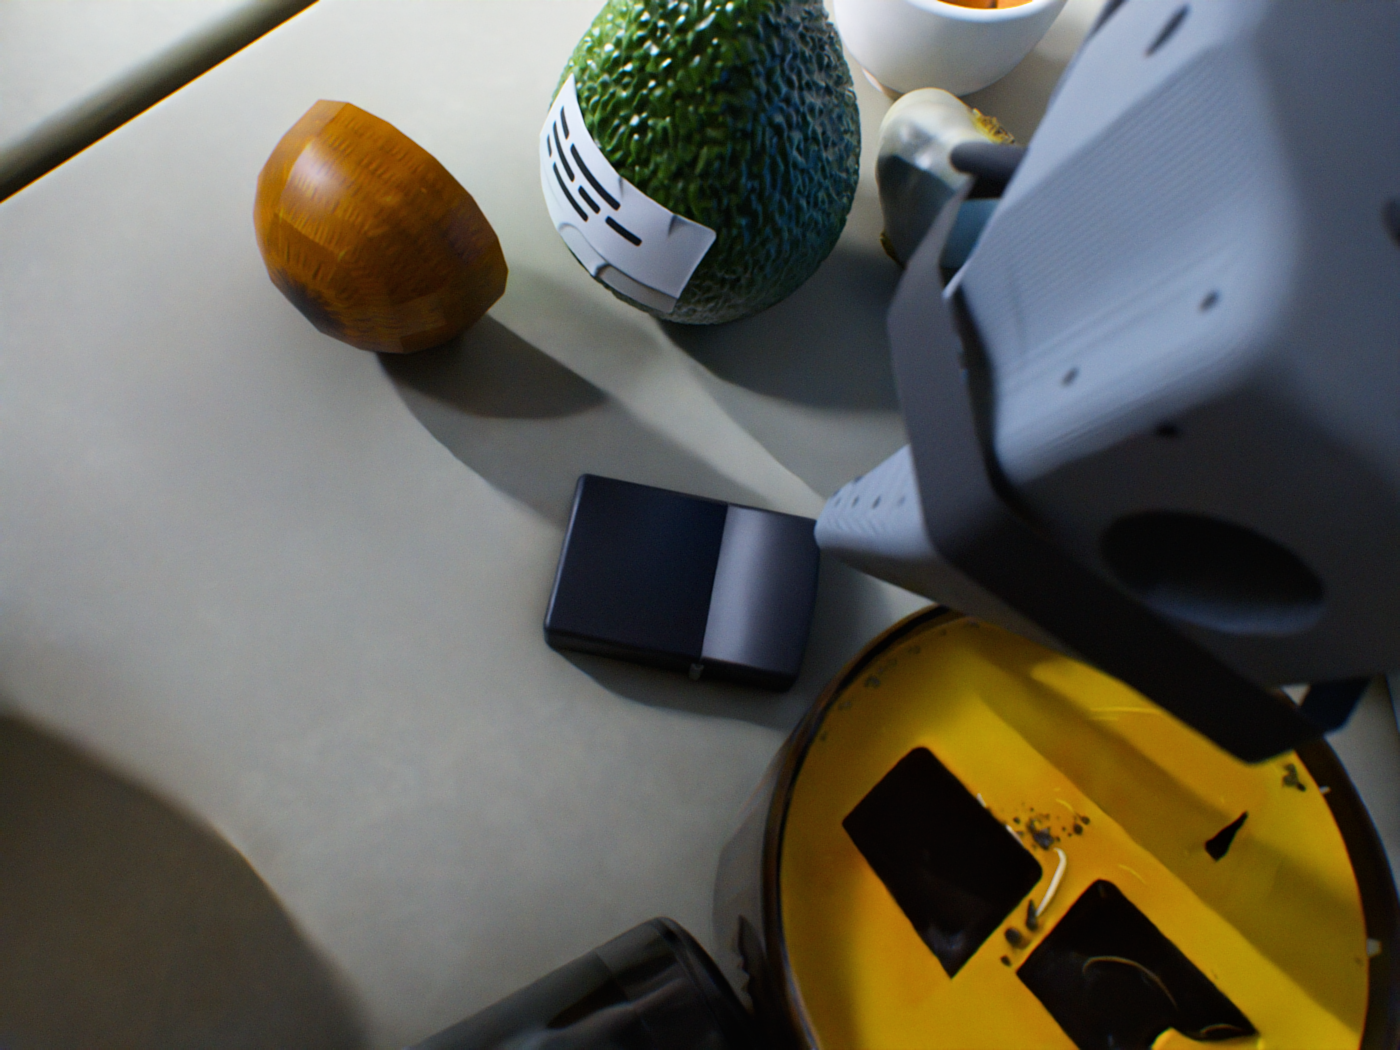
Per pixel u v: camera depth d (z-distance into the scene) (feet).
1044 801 0.510
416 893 0.730
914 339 0.297
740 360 0.904
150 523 0.808
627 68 0.685
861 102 1.017
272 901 0.721
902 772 0.507
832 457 0.878
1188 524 0.291
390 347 0.804
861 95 1.021
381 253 0.733
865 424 0.892
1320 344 0.203
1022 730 0.521
